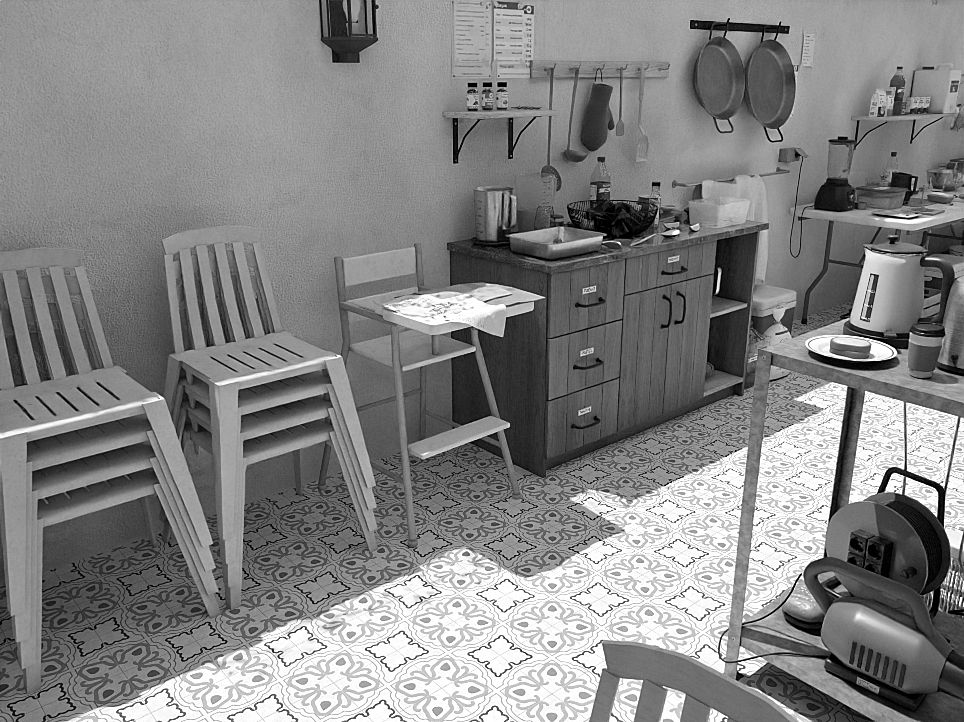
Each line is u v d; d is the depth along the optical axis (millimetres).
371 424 3423
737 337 4099
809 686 2190
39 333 2425
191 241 2669
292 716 2093
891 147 5748
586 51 3697
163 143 2627
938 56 5874
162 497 2339
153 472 2386
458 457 3505
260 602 2546
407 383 3493
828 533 2311
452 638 2381
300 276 3050
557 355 3176
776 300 4635
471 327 2693
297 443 2604
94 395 2314
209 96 2684
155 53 2548
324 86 2932
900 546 2144
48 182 2444
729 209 4456
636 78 3945
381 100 3092
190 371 2548
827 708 2114
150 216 2655
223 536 2427
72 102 2435
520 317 3221
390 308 2739
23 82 2343
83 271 2453
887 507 2163
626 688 2185
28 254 2375
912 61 5648
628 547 2835
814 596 2052
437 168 3329
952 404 1643
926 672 1852
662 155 4201
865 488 3233
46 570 2708
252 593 2590
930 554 2141
